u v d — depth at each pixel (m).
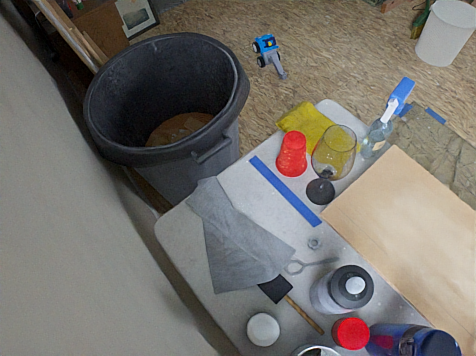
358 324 0.506
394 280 0.529
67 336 0.181
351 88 1.787
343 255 0.620
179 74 1.226
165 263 0.759
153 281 0.512
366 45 1.966
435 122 1.629
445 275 0.523
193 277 0.623
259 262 0.624
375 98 1.739
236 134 1.144
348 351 0.532
